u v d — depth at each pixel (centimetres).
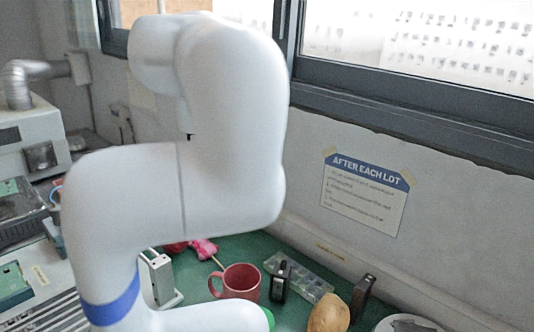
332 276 79.2
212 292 69.5
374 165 65.5
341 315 61.0
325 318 59.8
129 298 25.7
